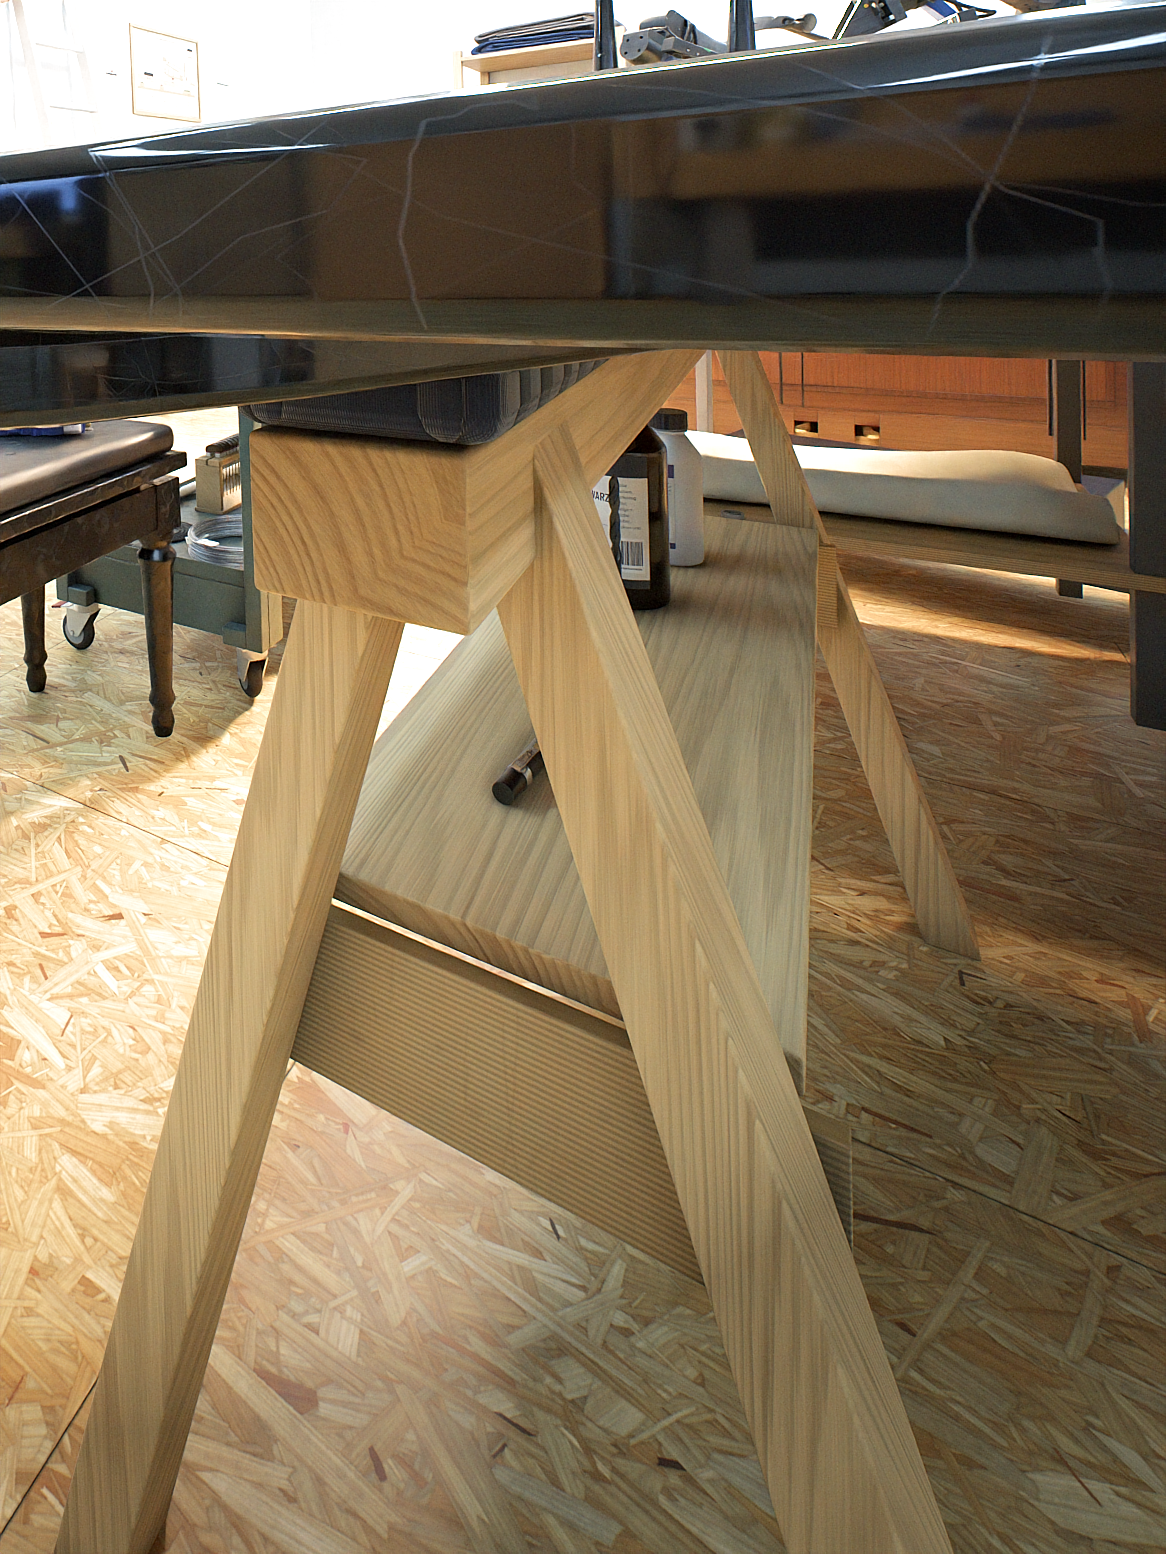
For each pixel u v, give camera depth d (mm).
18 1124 831
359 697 421
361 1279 698
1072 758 1305
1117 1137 779
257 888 443
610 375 488
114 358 191
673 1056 340
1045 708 1435
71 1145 809
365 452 314
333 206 82
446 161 76
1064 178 54
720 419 3021
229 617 1555
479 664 734
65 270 101
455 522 297
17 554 1174
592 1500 573
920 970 956
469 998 452
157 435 1418
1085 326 55
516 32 5017
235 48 5478
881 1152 775
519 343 78
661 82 68
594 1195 422
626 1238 415
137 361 193
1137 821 1169
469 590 296
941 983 939
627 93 69
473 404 293
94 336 190
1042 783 1252
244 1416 621
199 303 91
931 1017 900
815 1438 320
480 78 5594
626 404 525
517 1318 669
